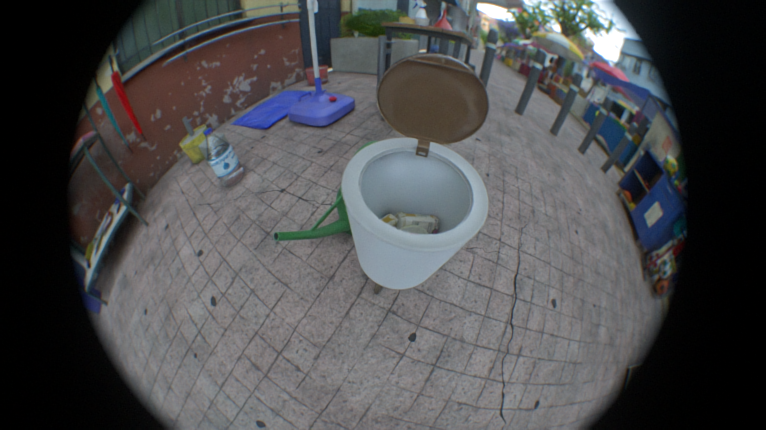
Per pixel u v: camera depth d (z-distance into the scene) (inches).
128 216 22.08
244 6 28.92
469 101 9.25
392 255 9.83
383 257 10.66
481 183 11.38
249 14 32.89
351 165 12.02
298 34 58.27
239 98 53.44
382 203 19.83
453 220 15.93
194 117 39.28
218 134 35.08
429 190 17.59
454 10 88.41
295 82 75.03
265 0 33.02
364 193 16.48
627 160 49.48
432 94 9.71
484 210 10.00
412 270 11.26
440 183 16.13
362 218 9.57
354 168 11.98
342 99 45.81
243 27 35.17
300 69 72.84
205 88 37.75
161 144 30.48
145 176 27.35
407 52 67.94
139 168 24.23
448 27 24.01
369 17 59.90
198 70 31.23
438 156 13.52
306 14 55.29
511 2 60.32
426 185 17.39
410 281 14.02
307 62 76.64
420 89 9.63
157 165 31.28
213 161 25.44
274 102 58.88
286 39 55.15
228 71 42.34
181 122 35.09
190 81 30.79
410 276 12.57
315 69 38.20
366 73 81.57
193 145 32.97
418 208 20.25
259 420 8.08
